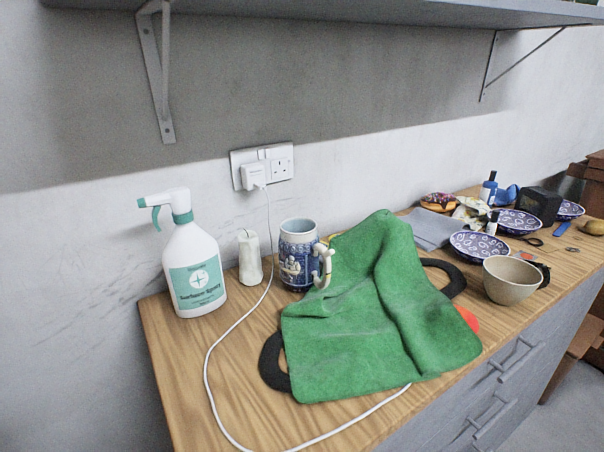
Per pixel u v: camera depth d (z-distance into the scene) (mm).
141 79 512
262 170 649
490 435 971
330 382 471
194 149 600
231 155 635
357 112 772
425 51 811
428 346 534
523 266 637
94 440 742
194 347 543
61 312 589
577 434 1261
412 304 619
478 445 929
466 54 897
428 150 977
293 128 695
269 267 747
